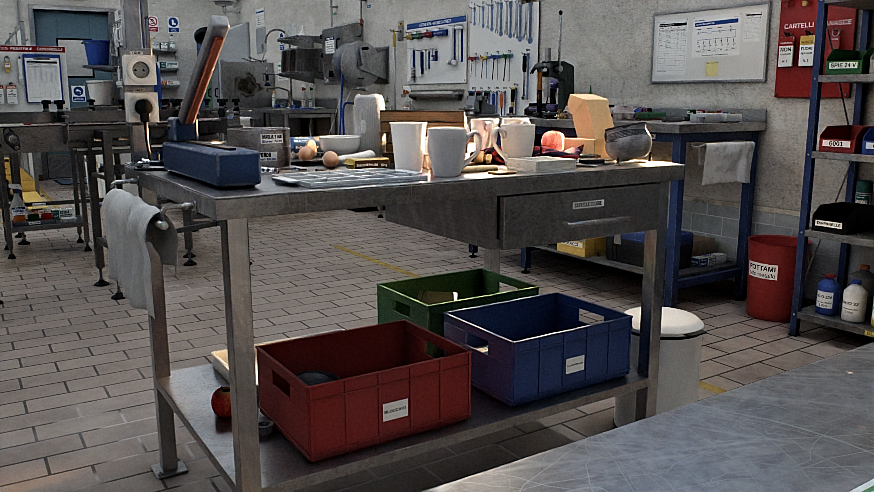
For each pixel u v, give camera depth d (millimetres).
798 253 3208
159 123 4025
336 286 4140
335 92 7719
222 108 4300
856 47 3277
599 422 2404
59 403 2547
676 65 4091
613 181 1793
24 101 5049
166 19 9980
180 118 1650
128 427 2364
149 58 1845
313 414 1524
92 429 2348
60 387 2689
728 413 284
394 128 1674
